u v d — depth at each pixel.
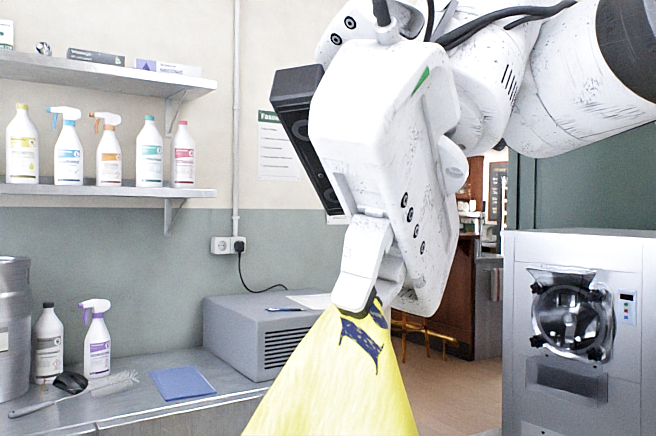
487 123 0.341
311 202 2.452
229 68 2.230
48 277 1.897
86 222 1.956
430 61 0.253
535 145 0.415
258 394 1.646
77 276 1.945
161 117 2.089
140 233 2.056
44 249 1.889
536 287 1.853
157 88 1.917
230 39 2.230
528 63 0.385
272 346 1.765
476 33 0.328
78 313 1.950
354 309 0.275
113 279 2.009
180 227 2.136
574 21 0.362
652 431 1.653
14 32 1.831
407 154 0.266
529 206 3.201
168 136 2.098
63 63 1.655
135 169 2.042
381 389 0.278
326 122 0.238
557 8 0.369
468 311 4.836
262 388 1.695
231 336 1.908
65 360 1.932
